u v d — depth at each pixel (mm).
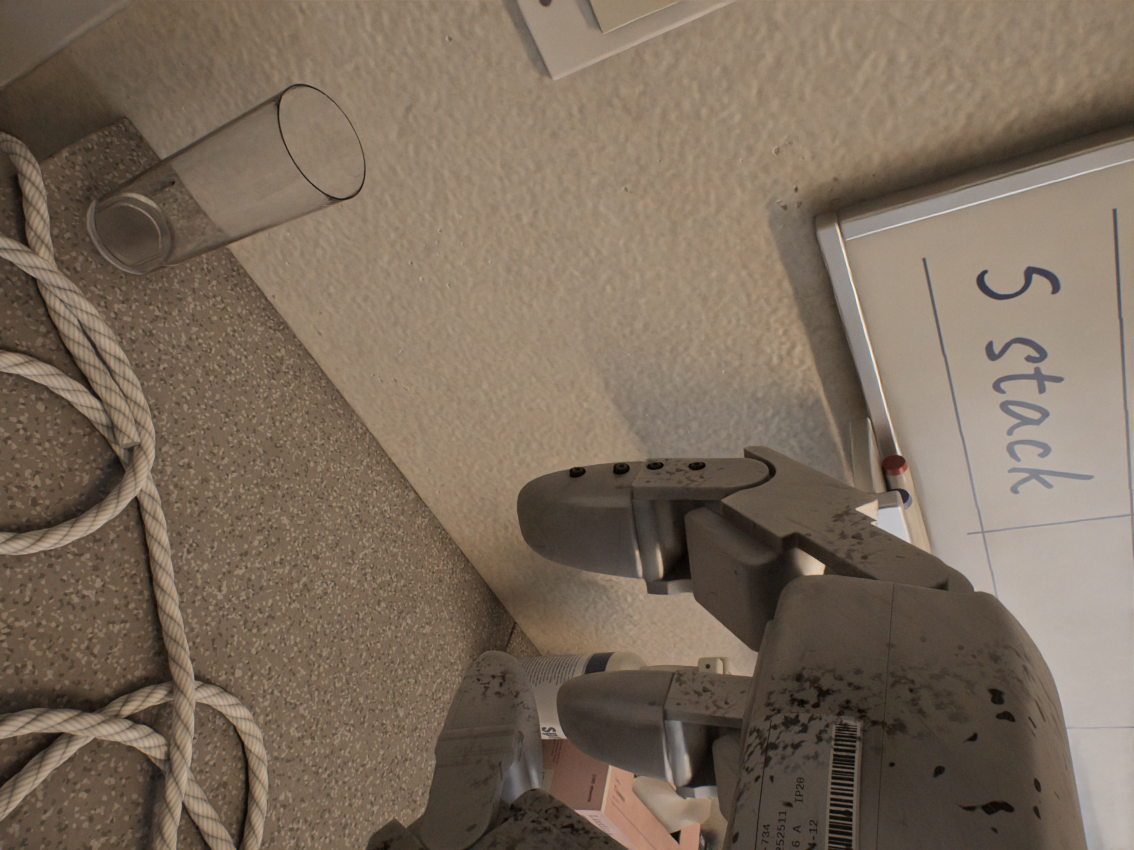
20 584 363
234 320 505
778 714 91
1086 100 346
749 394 498
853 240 401
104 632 393
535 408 549
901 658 93
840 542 123
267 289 532
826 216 403
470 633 667
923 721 85
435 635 625
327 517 545
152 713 407
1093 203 362
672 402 516
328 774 502
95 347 418
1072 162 349
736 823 84
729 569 135
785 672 96
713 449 536
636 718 177
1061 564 516
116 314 432
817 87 368
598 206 435
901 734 84
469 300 499
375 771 539
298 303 534
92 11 411
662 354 492
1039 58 340
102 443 411
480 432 578
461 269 484
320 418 557
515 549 664
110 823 378
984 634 95
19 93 472
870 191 395
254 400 507
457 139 427
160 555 418
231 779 440
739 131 390
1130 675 573
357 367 562
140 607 412
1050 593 536
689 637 692
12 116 485
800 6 348
